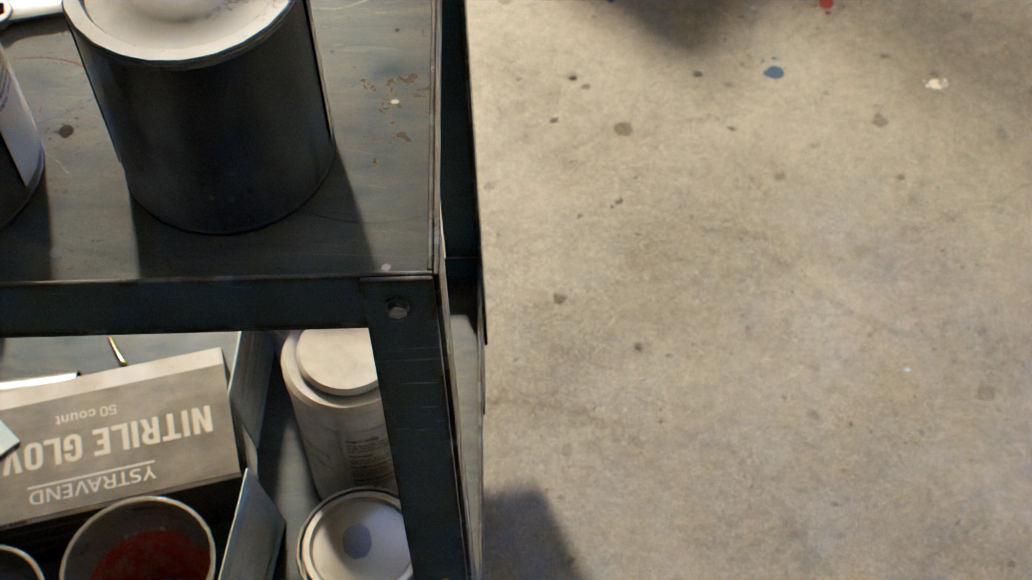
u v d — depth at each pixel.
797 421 1.638
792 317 1.715
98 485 1.285
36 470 1.294
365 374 1.194
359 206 0.775
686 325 1.710
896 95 1.903
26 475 1.291
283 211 0.768
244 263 0.756
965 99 1.897
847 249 1.768
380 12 0.854
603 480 1.600
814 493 1.588
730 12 1.989
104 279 0.702
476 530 1.349
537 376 1.674
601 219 1.797
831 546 1.554
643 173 1.837
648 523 1.571
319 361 1.202
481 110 1.898
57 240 0.765
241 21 0.680
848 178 1.828
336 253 0.759
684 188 1.823
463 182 1.380
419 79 0.825
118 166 0.792
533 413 1.647
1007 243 1.770
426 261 0.755
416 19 0.851
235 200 0.745
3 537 1.282
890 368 1.675
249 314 0.725
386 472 1.279
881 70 1.927
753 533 1.563
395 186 0.783
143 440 1.309
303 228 0.768
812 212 1.800
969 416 1.639
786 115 1.887
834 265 1.755
